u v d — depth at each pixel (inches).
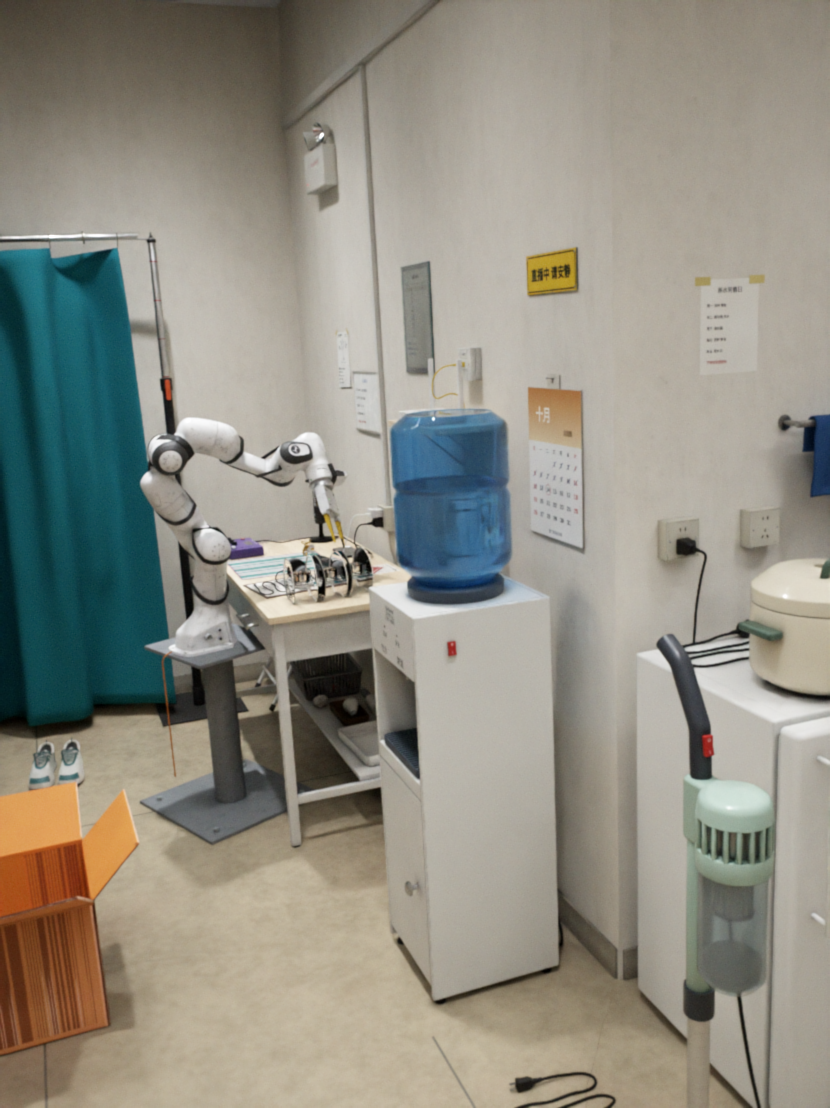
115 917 111.17
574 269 87.18
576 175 85.29
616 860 93.63
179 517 125.87
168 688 168.62
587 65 81.64
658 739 83.89
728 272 85.78
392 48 120.37
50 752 147.90
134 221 164.41
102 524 164.47
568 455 92.17
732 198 84.58
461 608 87.37
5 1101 84.79
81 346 158.01
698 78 81.45
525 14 89.93
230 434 125.34
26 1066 88.80
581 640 94.67
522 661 89.71
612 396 84.32
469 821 90.88
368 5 126.04
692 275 84.62
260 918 109.46
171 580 177.32
